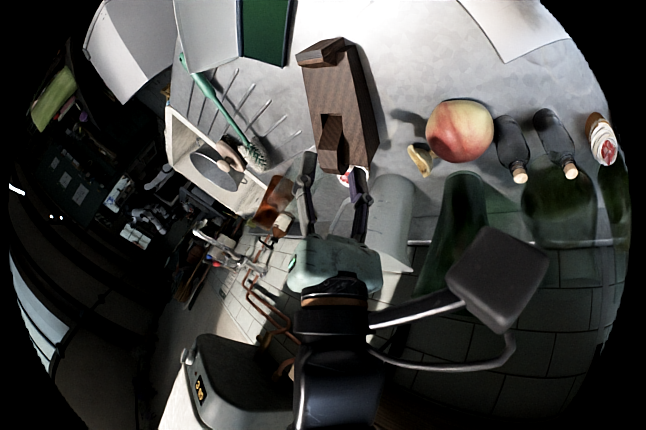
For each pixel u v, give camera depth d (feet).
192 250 5.843
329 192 1.672
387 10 0.422
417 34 0.458
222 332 2.570
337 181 1.480
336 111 0.740
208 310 3.433
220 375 0.911
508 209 0.899
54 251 4.780
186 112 1.366
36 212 3.934
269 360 1.515
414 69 0.582
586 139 0.292
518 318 0.642
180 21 0.404
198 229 2.105
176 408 0.810
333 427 0.190
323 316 0.265
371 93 0.759
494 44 0.321
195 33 0.499
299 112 1.023
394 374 0.923
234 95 1.060
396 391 0.790
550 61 0.223
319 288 0.303
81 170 5.297
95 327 3.948
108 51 0.892
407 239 1.369
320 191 1.720
